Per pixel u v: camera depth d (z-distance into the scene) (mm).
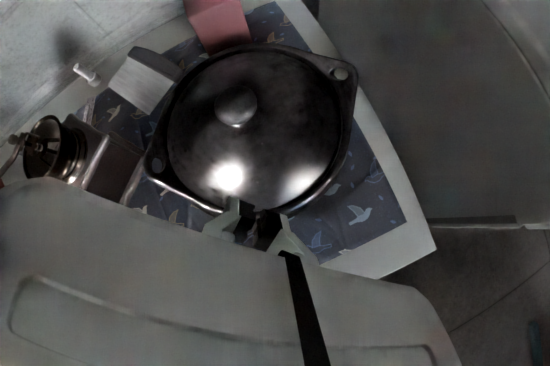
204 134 282
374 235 336
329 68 295
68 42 364
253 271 81
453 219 357
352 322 79
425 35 249
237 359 54
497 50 162
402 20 274
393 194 340
